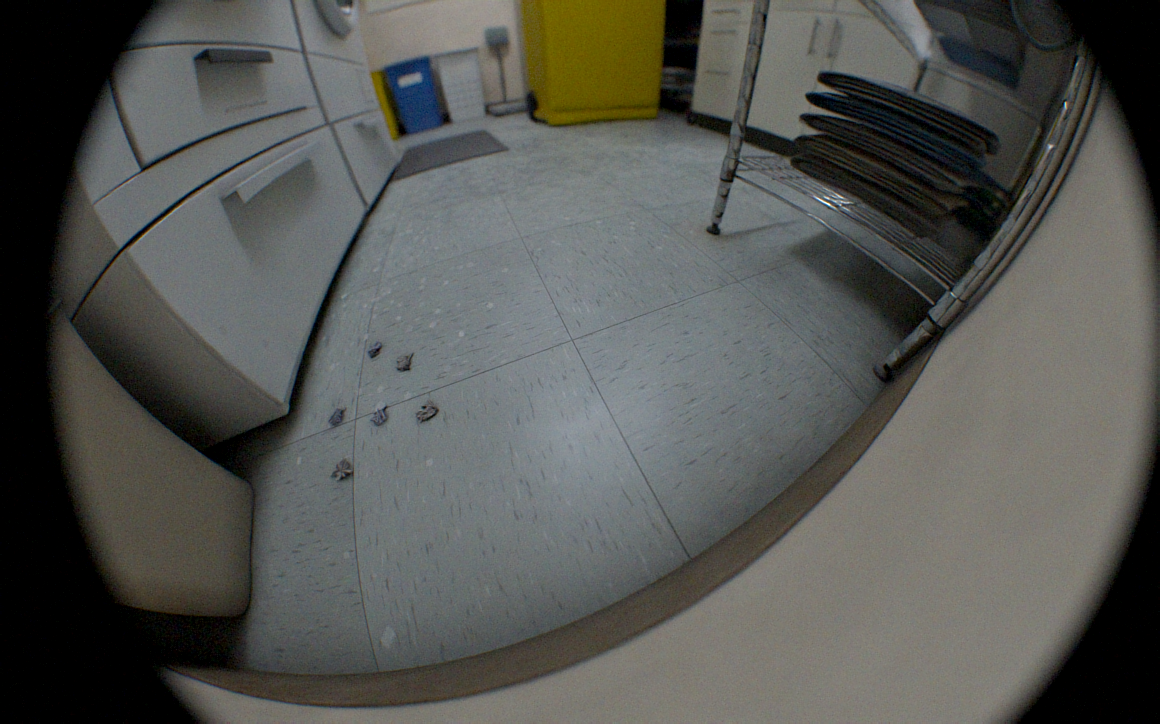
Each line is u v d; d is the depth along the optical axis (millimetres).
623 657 85
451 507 224
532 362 337
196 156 114
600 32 1154
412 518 213
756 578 101
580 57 1223
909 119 235
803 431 271
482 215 622
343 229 499
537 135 1296
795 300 416
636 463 258
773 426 277
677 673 58
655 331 371
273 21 167
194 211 125
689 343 357
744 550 141
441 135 1661
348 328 378
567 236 539
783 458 253
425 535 204
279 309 271
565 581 189
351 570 170
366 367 328
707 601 107
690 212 620
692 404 299
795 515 140
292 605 128
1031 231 103
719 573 128
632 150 1021
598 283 438
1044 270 59
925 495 59
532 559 200
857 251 544
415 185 848
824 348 349
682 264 474
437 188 794
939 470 63
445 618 160
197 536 87
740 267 473
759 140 1228
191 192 124
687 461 257
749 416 287
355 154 598
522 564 197
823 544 89
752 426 279
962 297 186
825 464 204
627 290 426
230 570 106
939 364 164
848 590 51
